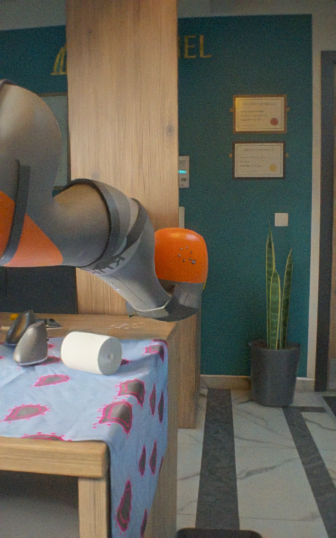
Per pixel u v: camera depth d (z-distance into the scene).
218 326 3.073
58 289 2.708
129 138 1.279
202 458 2.078
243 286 3.034
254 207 2.987
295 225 2.964
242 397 2.918
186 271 0.834
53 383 0.708
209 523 1.576
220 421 2.521
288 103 2.911
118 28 1.220
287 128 2.924
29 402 0.621
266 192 2.971
